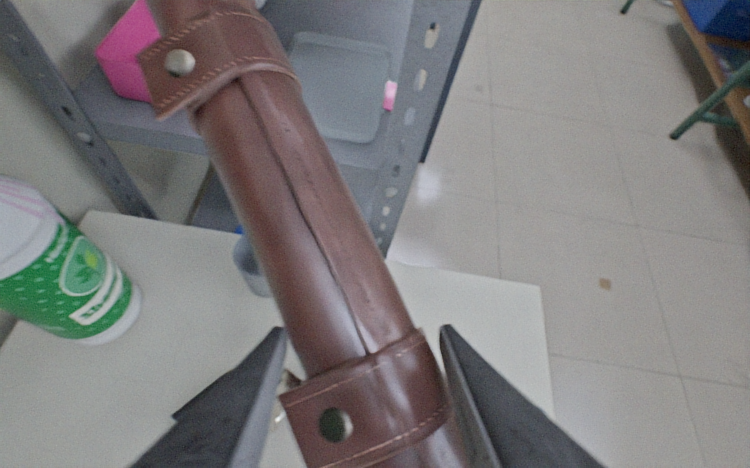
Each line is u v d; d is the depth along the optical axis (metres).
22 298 0.287
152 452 0.081
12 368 0.381
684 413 1.177
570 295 1.344
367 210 0.835
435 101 0.324
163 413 0.376
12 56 0.343
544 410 0.418
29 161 0.409
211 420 0.089
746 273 1.482
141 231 0.473
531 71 2.007
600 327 1.294
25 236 0.260
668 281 1.422
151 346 0.406
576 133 1.793
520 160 1.660
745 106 1.765
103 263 0.350
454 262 1.360
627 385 1.202
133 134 0.416
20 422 0.359
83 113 0.396
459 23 0.266
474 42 2.086
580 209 1.555
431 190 1.518
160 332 0.415
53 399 0.371
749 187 1.737
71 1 0.427
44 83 0.384
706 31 2.062
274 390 0.114
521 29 2.209
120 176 0.485
